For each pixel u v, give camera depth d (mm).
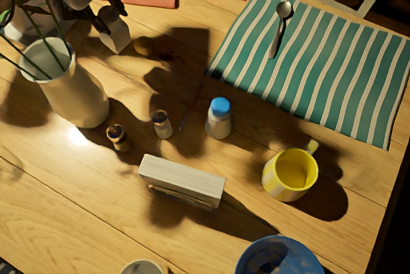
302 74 702
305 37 741
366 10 1114
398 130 653
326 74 702
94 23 505
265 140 643
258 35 744
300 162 597
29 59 490
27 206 590
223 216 584
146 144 638
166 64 713
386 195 600
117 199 595
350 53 723
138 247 563
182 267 550
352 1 1784
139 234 571
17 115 663
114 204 592
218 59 715
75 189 603
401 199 1353
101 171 616
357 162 625
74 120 585
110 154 630
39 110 667
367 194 601
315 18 763
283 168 613
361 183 609
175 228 576
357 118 660
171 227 576
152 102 676
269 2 782
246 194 600
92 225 577
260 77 697
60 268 549
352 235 572
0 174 613
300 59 718
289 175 608
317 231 574
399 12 1755
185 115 651
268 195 599
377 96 681
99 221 580
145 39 691
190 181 480
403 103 677
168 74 703
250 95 683
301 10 771
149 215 584
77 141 640
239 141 642
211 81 696
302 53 724
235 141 642
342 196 599
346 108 669
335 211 588
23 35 725
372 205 593
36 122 657
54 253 558
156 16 767
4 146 636
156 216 584
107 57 720
